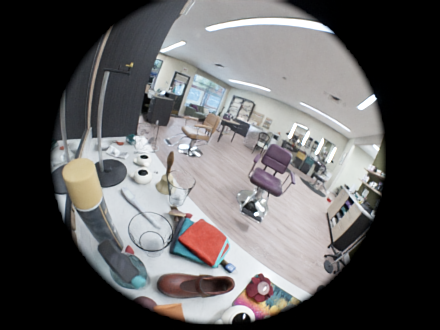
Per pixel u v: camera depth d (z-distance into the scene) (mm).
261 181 1512
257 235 1273
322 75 1517
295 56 1513
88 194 88
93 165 104
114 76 411
